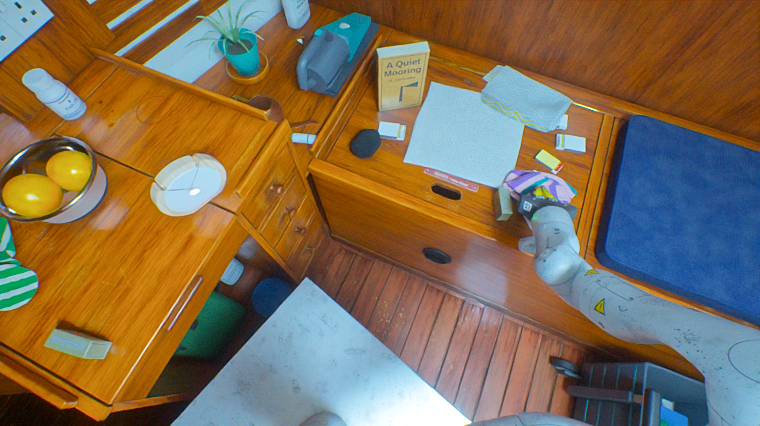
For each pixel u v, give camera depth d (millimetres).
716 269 784
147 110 764
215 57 1108
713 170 883
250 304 1342
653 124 947
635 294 420
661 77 944
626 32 886
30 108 745
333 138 986
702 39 832
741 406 262
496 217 886
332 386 615
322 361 631
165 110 764
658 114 1019
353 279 1380
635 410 894
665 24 837
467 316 1324
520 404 1207
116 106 768
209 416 597
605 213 873
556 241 591
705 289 771
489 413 1197
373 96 1046
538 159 943
